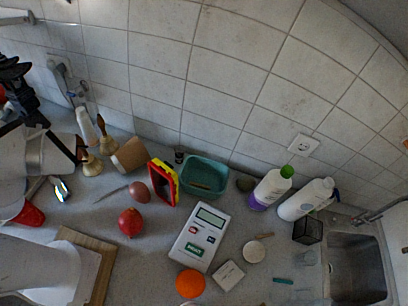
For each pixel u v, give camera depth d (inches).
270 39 11.75
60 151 6.26
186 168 20.50
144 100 17.41
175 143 22.48
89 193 14.08
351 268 28.46
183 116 18.81
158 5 9.65
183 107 17.84
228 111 17.72
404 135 16.11
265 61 13.27
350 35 10.18
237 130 19.56
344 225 25.61
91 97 17.21
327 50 11.61
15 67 8.26
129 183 17.31
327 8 9.03
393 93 12.83
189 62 13.85
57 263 5.86
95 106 18.42
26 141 4.34
